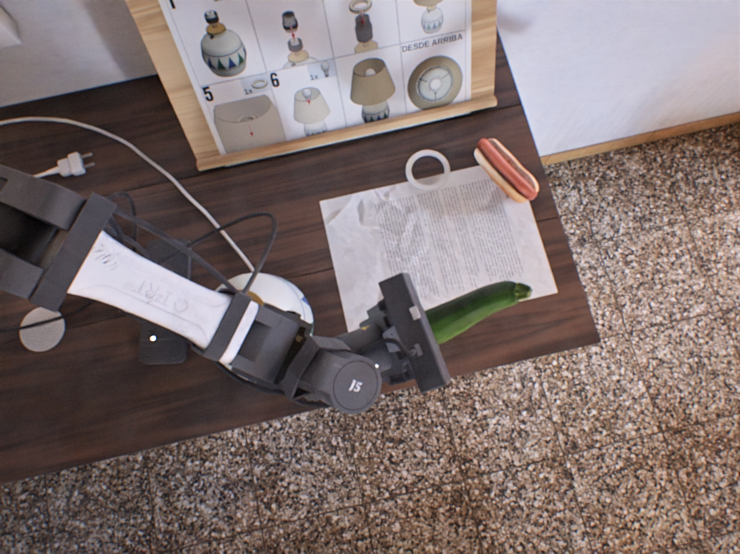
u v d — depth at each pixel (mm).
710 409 1588
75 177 890
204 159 870
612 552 1504
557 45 1132
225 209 871
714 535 1509
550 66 1206
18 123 915
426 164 882
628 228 1722
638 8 1072
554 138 1599
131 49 864
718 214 1727
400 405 1609
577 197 1751
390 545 1520
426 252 847
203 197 877
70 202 414
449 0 764
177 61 756
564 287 829
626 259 1699
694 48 1274
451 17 782
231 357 510
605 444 1572
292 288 738
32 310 839
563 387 1611
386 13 760
